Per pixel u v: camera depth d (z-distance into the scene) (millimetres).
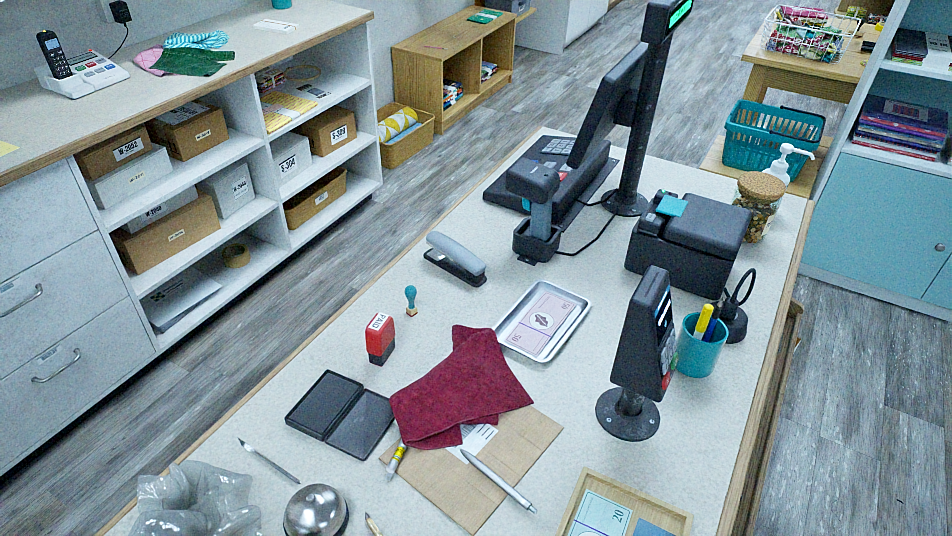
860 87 2217
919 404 2103
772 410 1316
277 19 2339
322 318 2376
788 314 1538
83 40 1972
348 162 2978
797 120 2513
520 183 1143
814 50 2512
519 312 1114
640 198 1401
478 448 890
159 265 2053
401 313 1111
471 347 1010
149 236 1988
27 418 1751
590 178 1450
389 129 3252
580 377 1002
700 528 807
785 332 1498
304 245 2689
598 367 1019
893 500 1825
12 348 1643
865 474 1890
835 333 2360
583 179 1398
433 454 881
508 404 943
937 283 2327
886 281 2422
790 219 1362
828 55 2492
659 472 870
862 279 2468
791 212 1384
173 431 1968
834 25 2866
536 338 1059
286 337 2295
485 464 870
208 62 1986
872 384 2167
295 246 2547
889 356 2272
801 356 2265
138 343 2005
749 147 2657
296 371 1002
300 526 760
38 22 1842
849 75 2404
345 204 2793
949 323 2413
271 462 864
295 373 998
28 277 1616
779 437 1990
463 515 811
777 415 1279
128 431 1965
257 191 2392
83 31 1963
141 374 2136
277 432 911
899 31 2156
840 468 1905
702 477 865
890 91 2335
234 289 2336
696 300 1151
